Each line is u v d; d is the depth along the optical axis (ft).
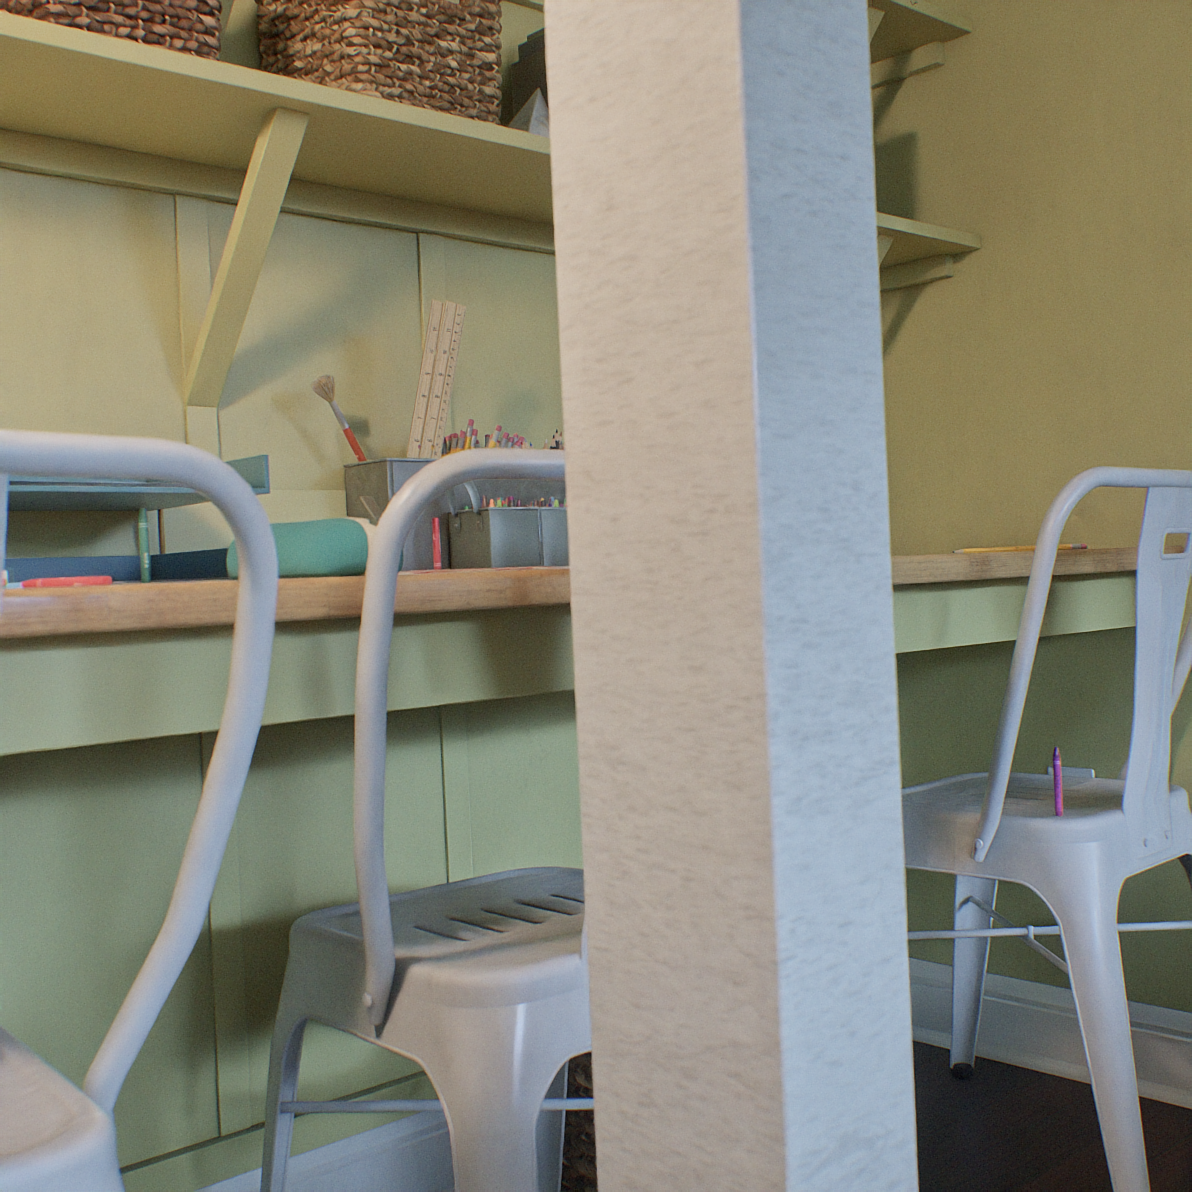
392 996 3.800
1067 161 6.736
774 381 2.505
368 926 3.646
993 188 7.030
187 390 5.097
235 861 5.199
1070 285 6.750
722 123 2.500
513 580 3.807
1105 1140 5.153
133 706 3.318
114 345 4.957
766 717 2.481
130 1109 4.934
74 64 4.130
